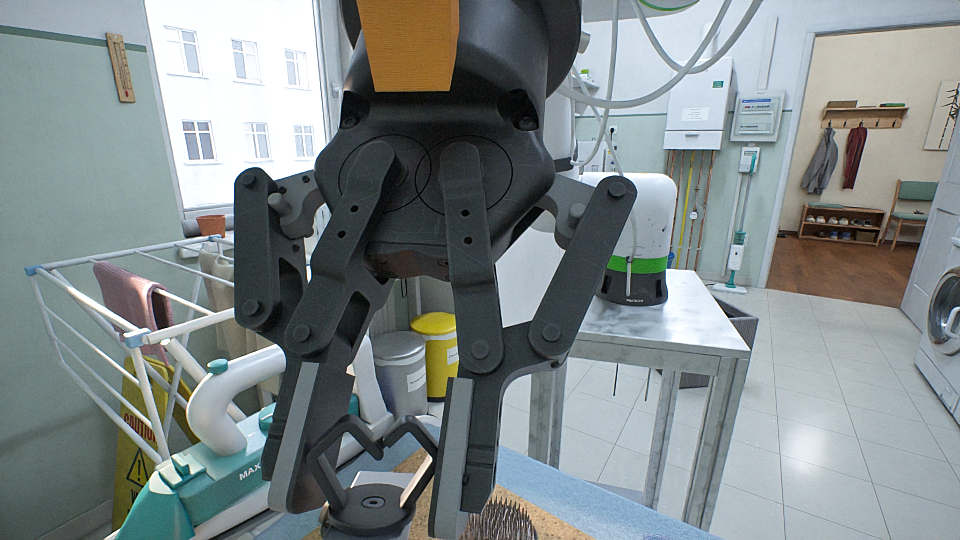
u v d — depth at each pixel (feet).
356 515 0.328
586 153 12.351
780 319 9.809
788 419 6.156
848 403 6.518
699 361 2.167
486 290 0.372
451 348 6.467
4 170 3.386
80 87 3.708
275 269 0.417
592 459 5.410
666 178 2.560
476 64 0.401
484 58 0.400
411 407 5.865
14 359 3.619
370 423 1.584
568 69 0.584
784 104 10.701
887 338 8.766
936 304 6.985
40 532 3.938
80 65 3.681
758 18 10.538
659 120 12.435
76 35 3.622
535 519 1.206
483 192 0.394
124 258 4.214
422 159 0.442
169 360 4.728
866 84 16.804
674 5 1.529
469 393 0.343
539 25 0.480
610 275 2.737
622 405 6.553
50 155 3.616
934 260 9.107
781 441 5.690
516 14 0.442
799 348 8.367
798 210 19.192
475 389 0.356
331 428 0.346
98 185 3.941
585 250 0.377
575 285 0.365
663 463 3.877
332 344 0.390
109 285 2.582
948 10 8.665
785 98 10.658
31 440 3.795
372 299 0.448
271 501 0.329
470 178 0.393
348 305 0.453
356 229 0.395
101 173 3.945
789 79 10.513
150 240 4.386
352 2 0.525
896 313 10.116
